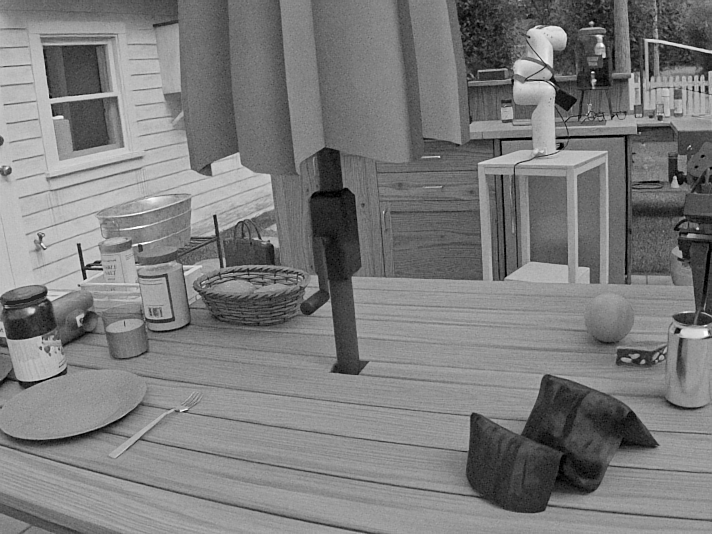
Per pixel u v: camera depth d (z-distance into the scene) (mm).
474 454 733
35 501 764
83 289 1504
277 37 790
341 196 995
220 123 879
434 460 794
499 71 3601
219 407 986
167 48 5001
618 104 3426
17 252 3588
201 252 5203
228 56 863
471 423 754
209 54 859
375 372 1059
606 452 707
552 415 771
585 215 3052
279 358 1150
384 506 714
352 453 829
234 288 1378
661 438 774
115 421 963
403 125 837
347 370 1077
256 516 715
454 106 902
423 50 869
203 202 5657
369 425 895
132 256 1526
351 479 782
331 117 826
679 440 763
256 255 4077
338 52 798
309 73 809
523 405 902
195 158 885
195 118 873
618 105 3427
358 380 1036
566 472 675
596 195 3008
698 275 870
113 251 1488
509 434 708
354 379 1041
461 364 1055
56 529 861
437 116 890
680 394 824
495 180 3220
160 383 1087
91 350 1262
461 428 861
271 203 6723
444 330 1204
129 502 755
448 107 894
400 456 811
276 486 771
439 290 1429
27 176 3927
